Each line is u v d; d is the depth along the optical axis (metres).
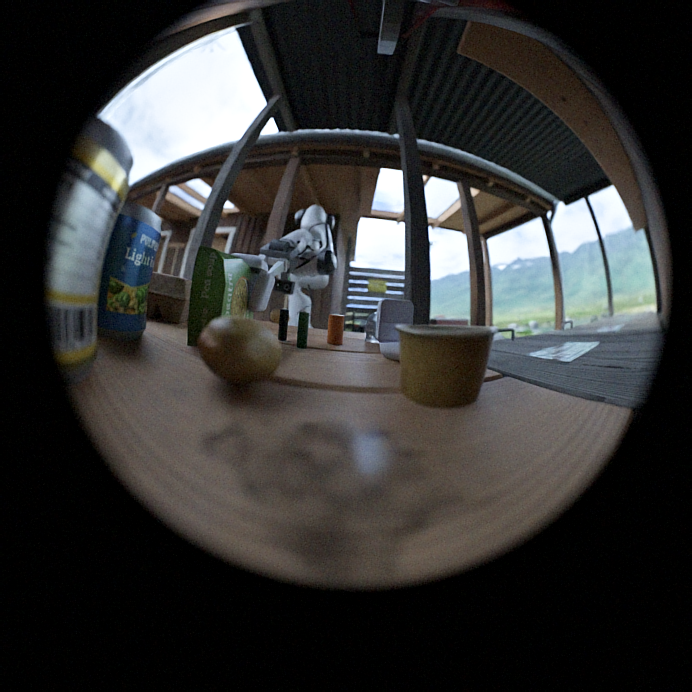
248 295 0.214
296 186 1.896
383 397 0.099
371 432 0.061
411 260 0.465
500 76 0.357
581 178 0.657
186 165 1.144
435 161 1.244
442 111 0.770
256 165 1.301
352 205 2.354
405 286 0.493
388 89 0.684
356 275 3.392
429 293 0.449
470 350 0.080
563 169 0.724
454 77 0.496
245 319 0.095
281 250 0.460
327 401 0.089
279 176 1.672
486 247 2.594
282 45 0.349
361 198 1.978
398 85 0.621
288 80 0.598
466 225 1.251
